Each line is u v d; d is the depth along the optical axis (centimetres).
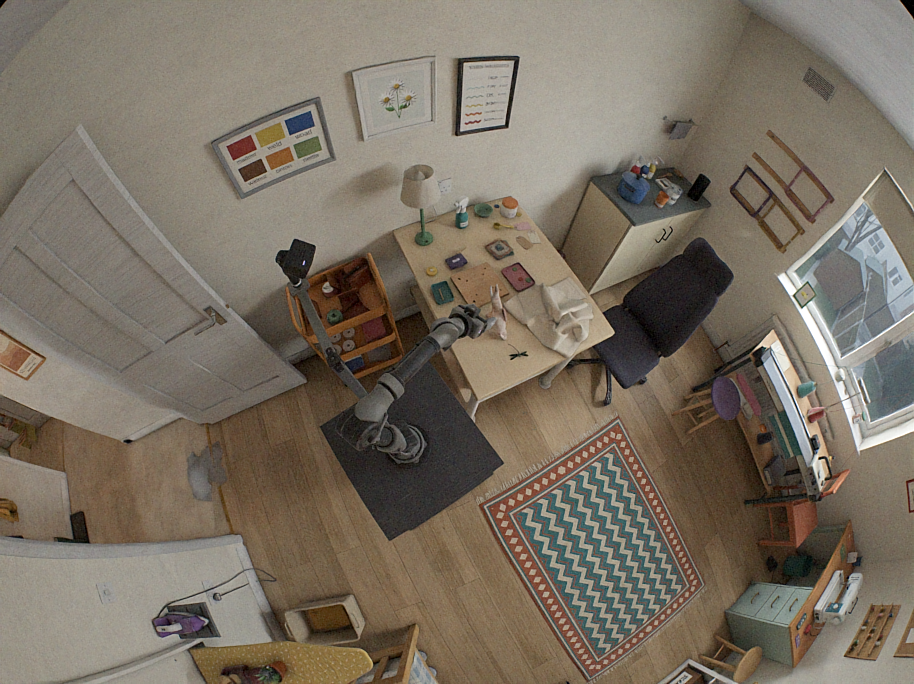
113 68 28.6
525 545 171.4
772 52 64.6
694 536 167.4
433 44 77.3
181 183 77.4
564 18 75.8
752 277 170.0
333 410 203.6
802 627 66.3
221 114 66.6
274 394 203.0
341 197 123.0
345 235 143.1
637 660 131.2
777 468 155.8
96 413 132.9
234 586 130.3
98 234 56.2
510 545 171.5
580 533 173.5
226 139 73.8
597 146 152.1
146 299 89.0
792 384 138.5
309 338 138.2
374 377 213.4
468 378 123.9
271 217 113.4
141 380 118.4
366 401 65.5
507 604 156.5
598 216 185.0
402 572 164.4
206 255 109.4
